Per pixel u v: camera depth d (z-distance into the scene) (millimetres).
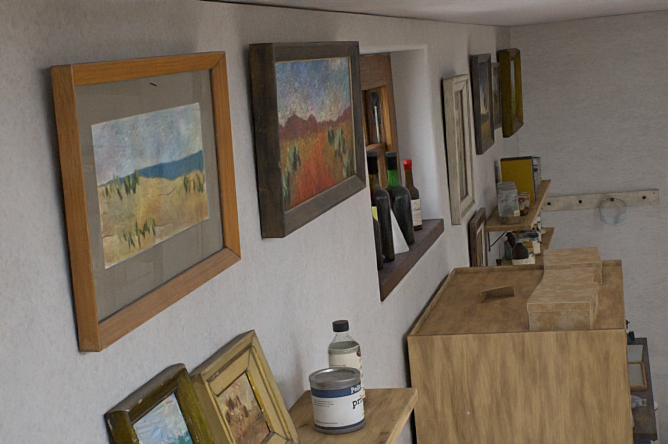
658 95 6534
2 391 1101
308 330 2155
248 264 1839
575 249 3674
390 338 2872
